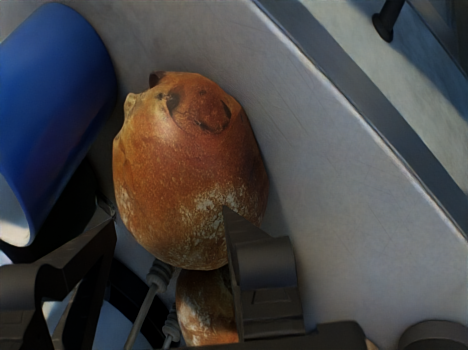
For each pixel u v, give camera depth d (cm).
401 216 23.1
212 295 28.8
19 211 23.5
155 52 22.4
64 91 20.5
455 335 26.3
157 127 20.3
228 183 21.0
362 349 11.2
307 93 20.5
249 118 23.0
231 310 28.6
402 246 24.6
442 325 27.0
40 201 19.9
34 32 20.2
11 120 18.0
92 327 17.6
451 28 38.6
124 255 39.0
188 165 20.2
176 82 21.0
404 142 21.6
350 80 20.6
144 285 40.4
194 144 20.2
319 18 23.4
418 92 27.5
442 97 29.7
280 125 22.5
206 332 29.7
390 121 21.4
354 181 22.9
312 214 25.9
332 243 26.9
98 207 35.3
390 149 20.9
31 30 20.3
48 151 19.8
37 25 20.6
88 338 17.1
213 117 20.6
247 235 16.3
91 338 17.4
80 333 16.8
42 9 21.6
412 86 27.2
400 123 22.0
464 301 25.3
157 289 34.6
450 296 25.6
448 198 22.4
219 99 21.1
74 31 21.4
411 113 25.7
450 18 39.7
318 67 19.6
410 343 28.2
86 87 21.8
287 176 24.7
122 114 26.7
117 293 39.8
